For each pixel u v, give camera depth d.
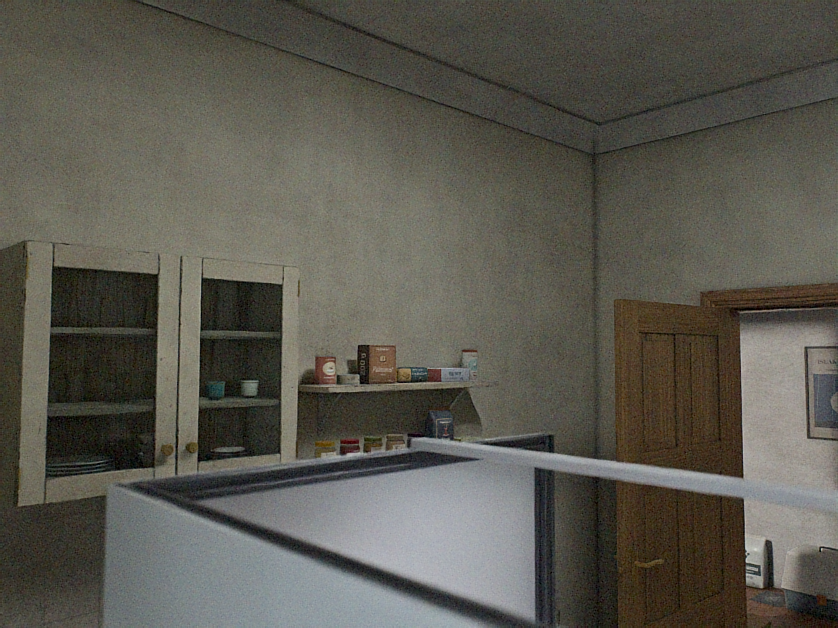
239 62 2.538
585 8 2.599
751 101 3.366
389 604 0.472
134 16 2.288
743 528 3.525
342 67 2.834
